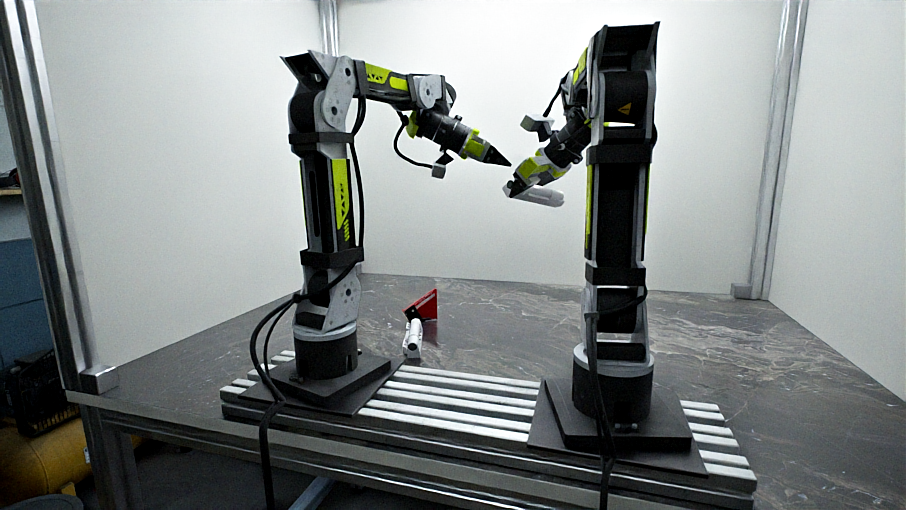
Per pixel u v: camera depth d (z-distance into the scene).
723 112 1.180
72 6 0.754
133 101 0.862
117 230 0.844
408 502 1.699
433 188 1.468
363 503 1.698
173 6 0.934
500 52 1.321
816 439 0.592
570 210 1.349
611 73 0.520
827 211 0.925
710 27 1.152
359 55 1.455
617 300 0.543
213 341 0.977
